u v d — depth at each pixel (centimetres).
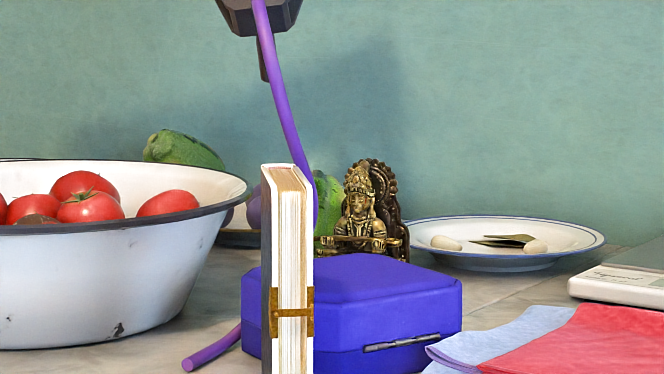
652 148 105.3
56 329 74.7
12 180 94.7
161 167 94.5
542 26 109.6
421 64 116.8
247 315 74.2
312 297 58.0
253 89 128.2
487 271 97.2
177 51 133.3
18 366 72.3
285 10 73.9
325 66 122.9
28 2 145.0
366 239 83.6
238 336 76.0
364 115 121.0
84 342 76.1
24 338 74.6
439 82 116.0
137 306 77.0
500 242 104.9
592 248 95.9
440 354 68.9
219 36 129.9
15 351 75.3
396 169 119.7
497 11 111.8
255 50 127.5
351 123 122.0
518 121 111.9
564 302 87.6
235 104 129.8
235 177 88.2
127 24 136.8
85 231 70.5
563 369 65.9
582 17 107.4
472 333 72.4
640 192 106.4
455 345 70.4
